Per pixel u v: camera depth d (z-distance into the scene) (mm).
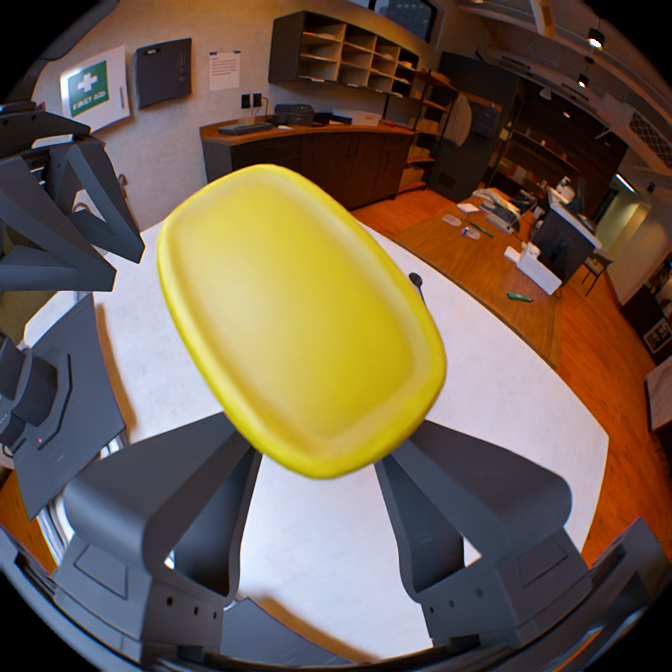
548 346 582
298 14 491
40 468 134
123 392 301
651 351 2138
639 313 2230
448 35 1181
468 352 449
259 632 120
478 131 1941
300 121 1235
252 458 66
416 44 1227
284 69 876
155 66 409
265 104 1158
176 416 305
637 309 2250
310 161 1384
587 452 334
